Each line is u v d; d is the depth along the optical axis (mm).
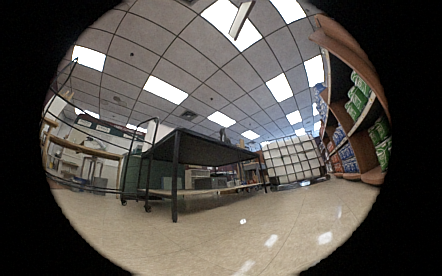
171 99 3240
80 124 2222
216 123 4738
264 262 172
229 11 1219
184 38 1684
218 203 1403
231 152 1810
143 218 641
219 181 1534
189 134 1070
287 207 725
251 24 1451
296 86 2943
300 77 2610
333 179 1365
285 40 1687
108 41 1261
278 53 2014
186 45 1830
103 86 2290
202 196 2494
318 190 997
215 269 167
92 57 1410
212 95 3239
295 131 6119
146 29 1341
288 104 3770
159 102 3290
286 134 6429
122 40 1383
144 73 2282
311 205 592
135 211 808
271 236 338
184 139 1206
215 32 1625
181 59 2115
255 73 2575
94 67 1677
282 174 1976
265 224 492
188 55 2047
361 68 220
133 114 3658
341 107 800
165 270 139
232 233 439
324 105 1128
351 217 186
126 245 226
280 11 1073
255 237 361
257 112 4174
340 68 497
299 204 714
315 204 580
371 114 368
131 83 2465
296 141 2109
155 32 1451
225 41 1812
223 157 2089
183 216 797
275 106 3868
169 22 1321
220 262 205
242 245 308
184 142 1284
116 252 148
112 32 1111
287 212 607
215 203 1419
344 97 777
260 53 2055
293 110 4129
